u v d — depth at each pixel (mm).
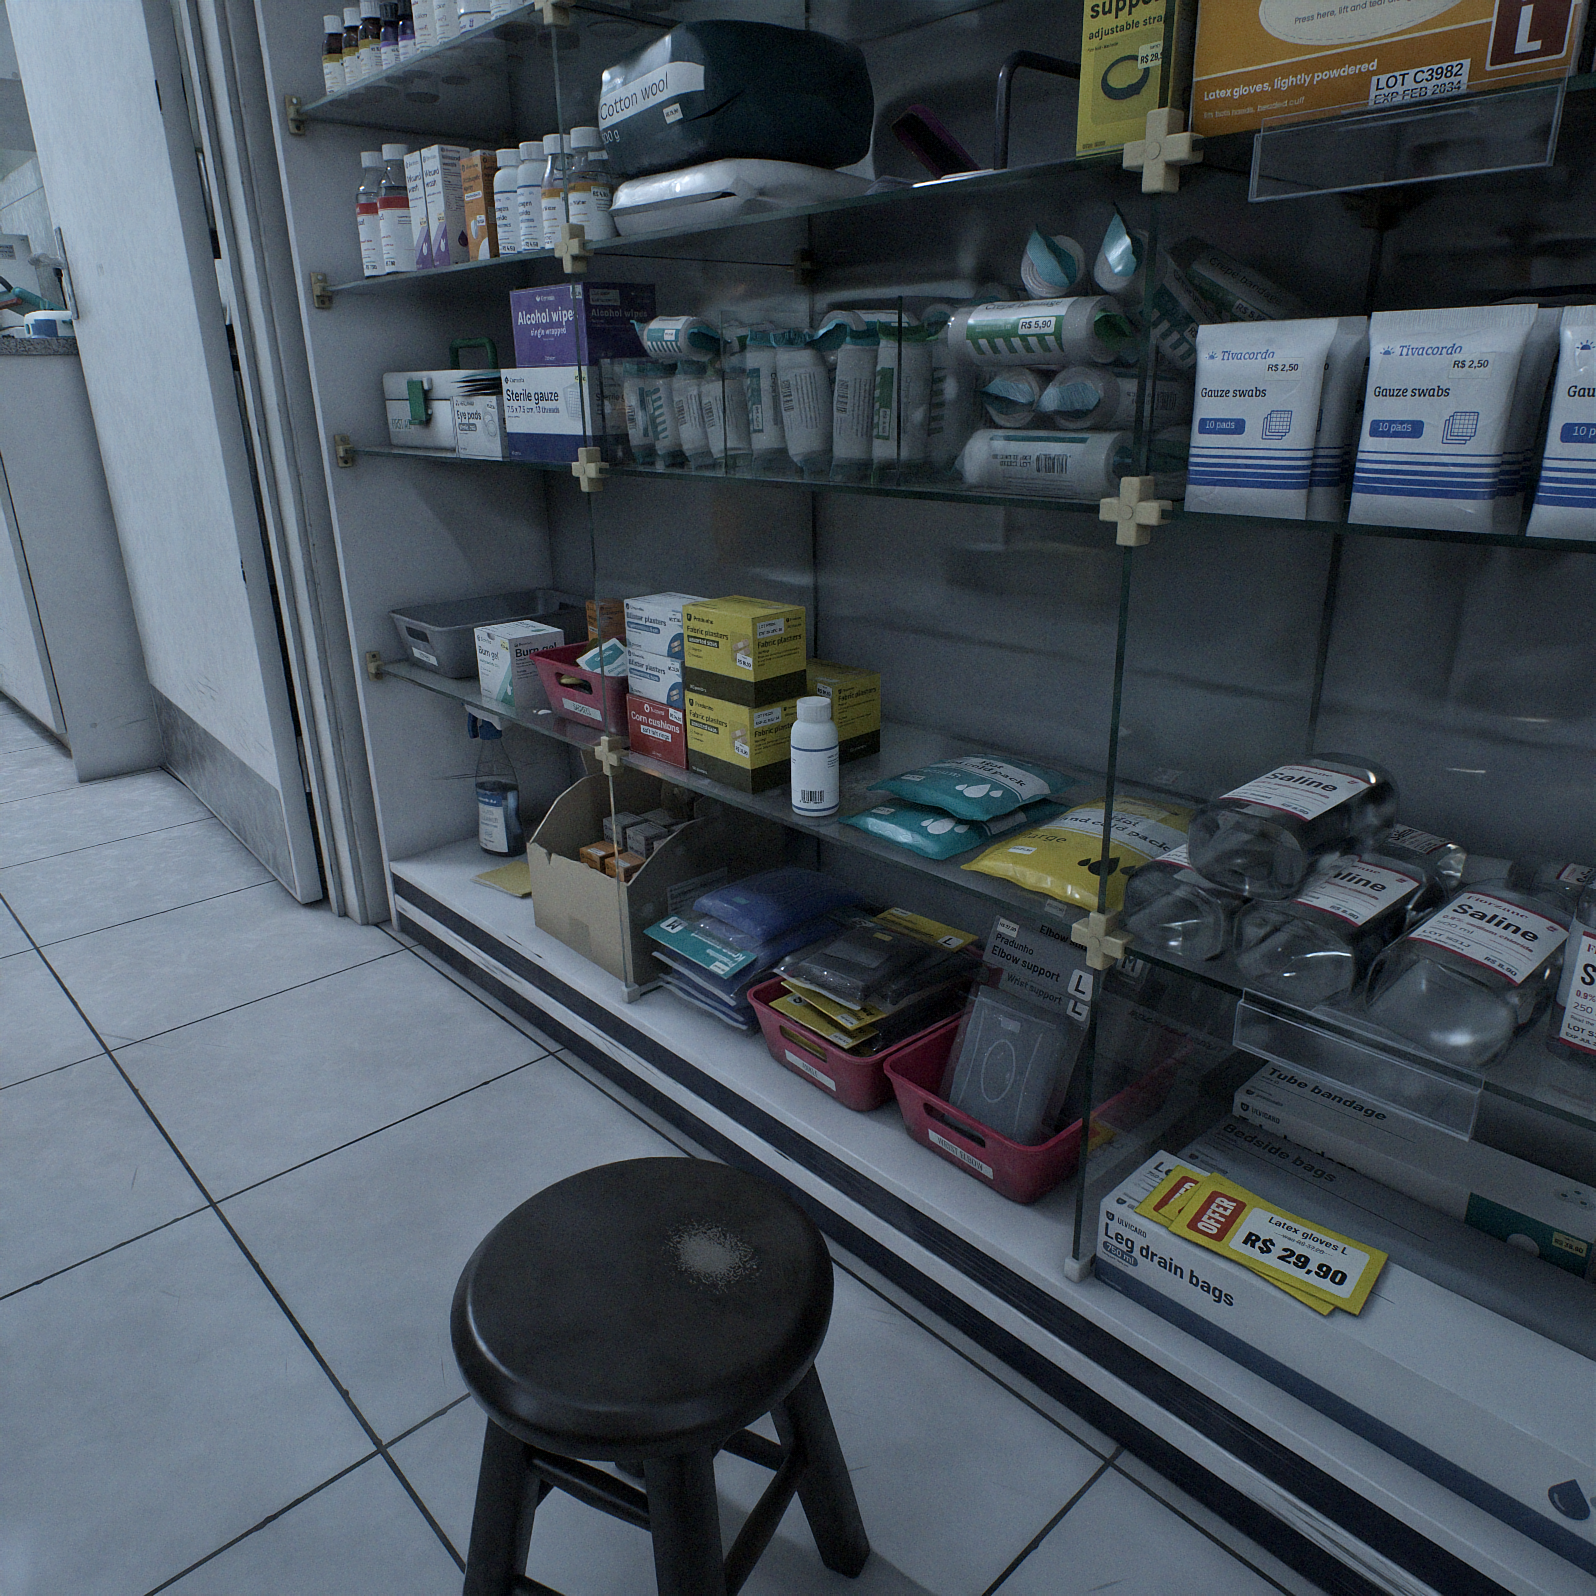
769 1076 1204
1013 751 1243
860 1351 1014
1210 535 1022
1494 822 907
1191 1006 1155
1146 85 677
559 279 1637
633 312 1177
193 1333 1048
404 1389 985
